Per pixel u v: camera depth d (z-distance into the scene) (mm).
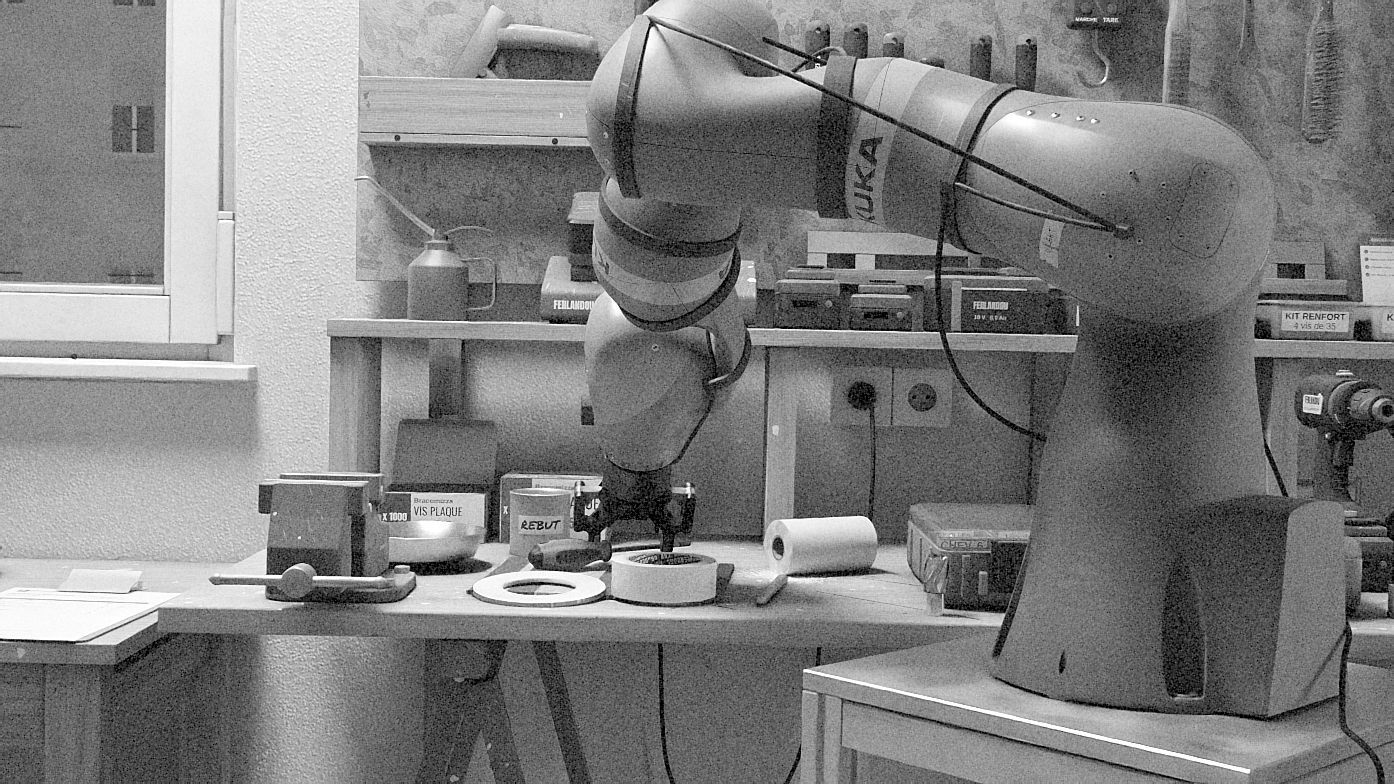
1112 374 1311
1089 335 1350
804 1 2247
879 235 2254
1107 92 2252
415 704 2338
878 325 2109
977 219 1282
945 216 1295
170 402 2320
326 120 2302
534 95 2194
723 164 1362
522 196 2259
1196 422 1254
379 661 2335
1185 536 1231
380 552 1768
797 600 1768
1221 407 1270
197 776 2270
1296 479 2119
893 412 2279
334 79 2300
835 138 1333
